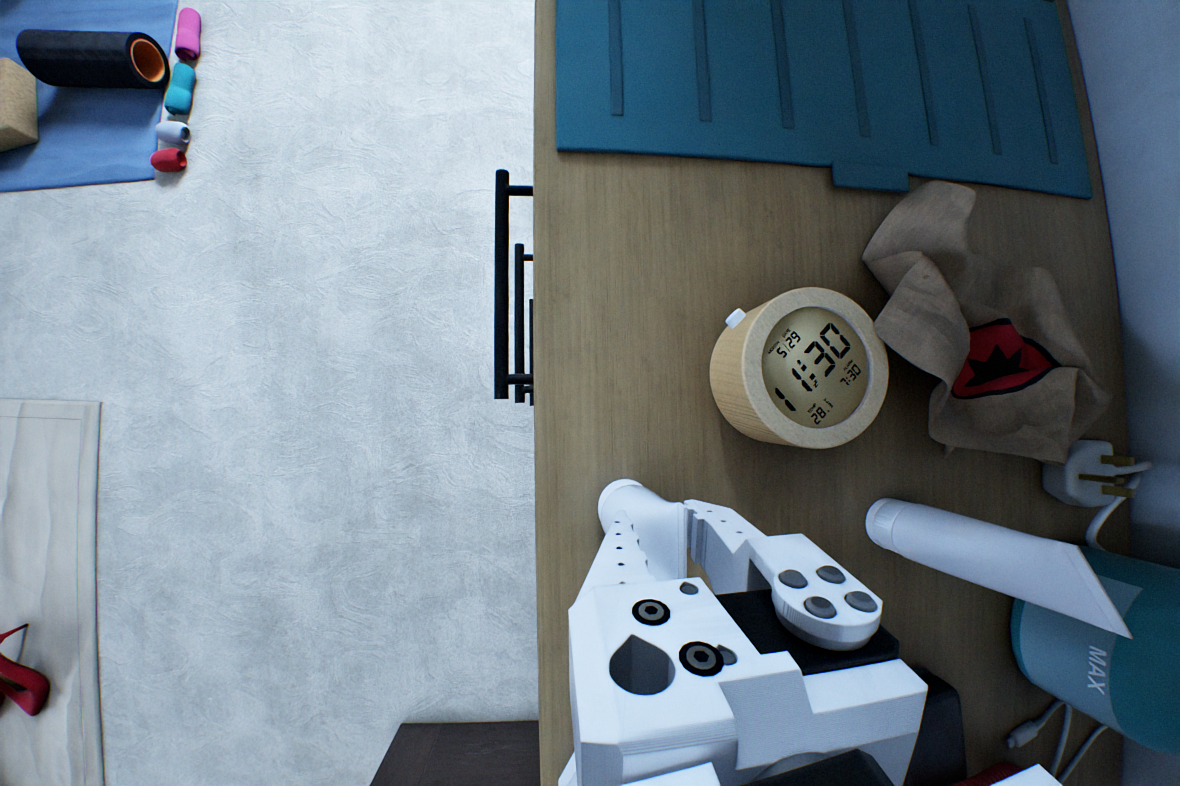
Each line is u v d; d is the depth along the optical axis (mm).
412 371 1078
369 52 1109
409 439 1069
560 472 248
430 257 1096
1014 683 268
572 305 253
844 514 262
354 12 1111
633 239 259
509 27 1148
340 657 1025
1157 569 216
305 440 1045
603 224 258
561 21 258
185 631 991
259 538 1022
